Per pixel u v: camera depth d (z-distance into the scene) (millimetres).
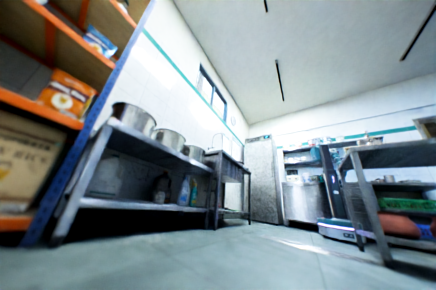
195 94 2119
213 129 2465
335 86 2849
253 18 2005
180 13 2056
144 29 1460
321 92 3028
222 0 1871
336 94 3026
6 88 696
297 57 2422
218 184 1351
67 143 858
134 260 479
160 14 1696
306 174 2661
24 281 312
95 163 605
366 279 596
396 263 948
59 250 476
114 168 860
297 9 1858
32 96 763
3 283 298
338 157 1979
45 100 589
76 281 335
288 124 3685
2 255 400
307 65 2527
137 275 394
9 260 381
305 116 3476
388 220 985
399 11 1754
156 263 480
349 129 2824
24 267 360
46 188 765
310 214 2310
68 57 773
